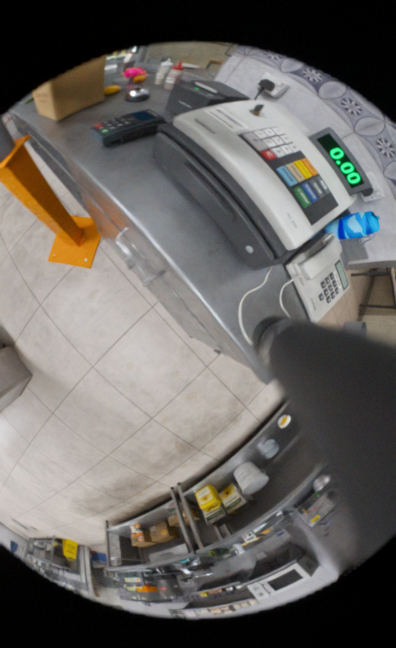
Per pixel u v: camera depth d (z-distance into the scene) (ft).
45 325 3.187
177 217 1.006
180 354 4.199
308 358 0.191
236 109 0.492
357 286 6.522
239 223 0.872
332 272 1.244
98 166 0.781
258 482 3.787
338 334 0.175
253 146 0.609
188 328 2.903
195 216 1.038
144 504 4.462
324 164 0.634
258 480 3.762
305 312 1.405
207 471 4.956
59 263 3.127
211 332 1.734
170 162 0.795
